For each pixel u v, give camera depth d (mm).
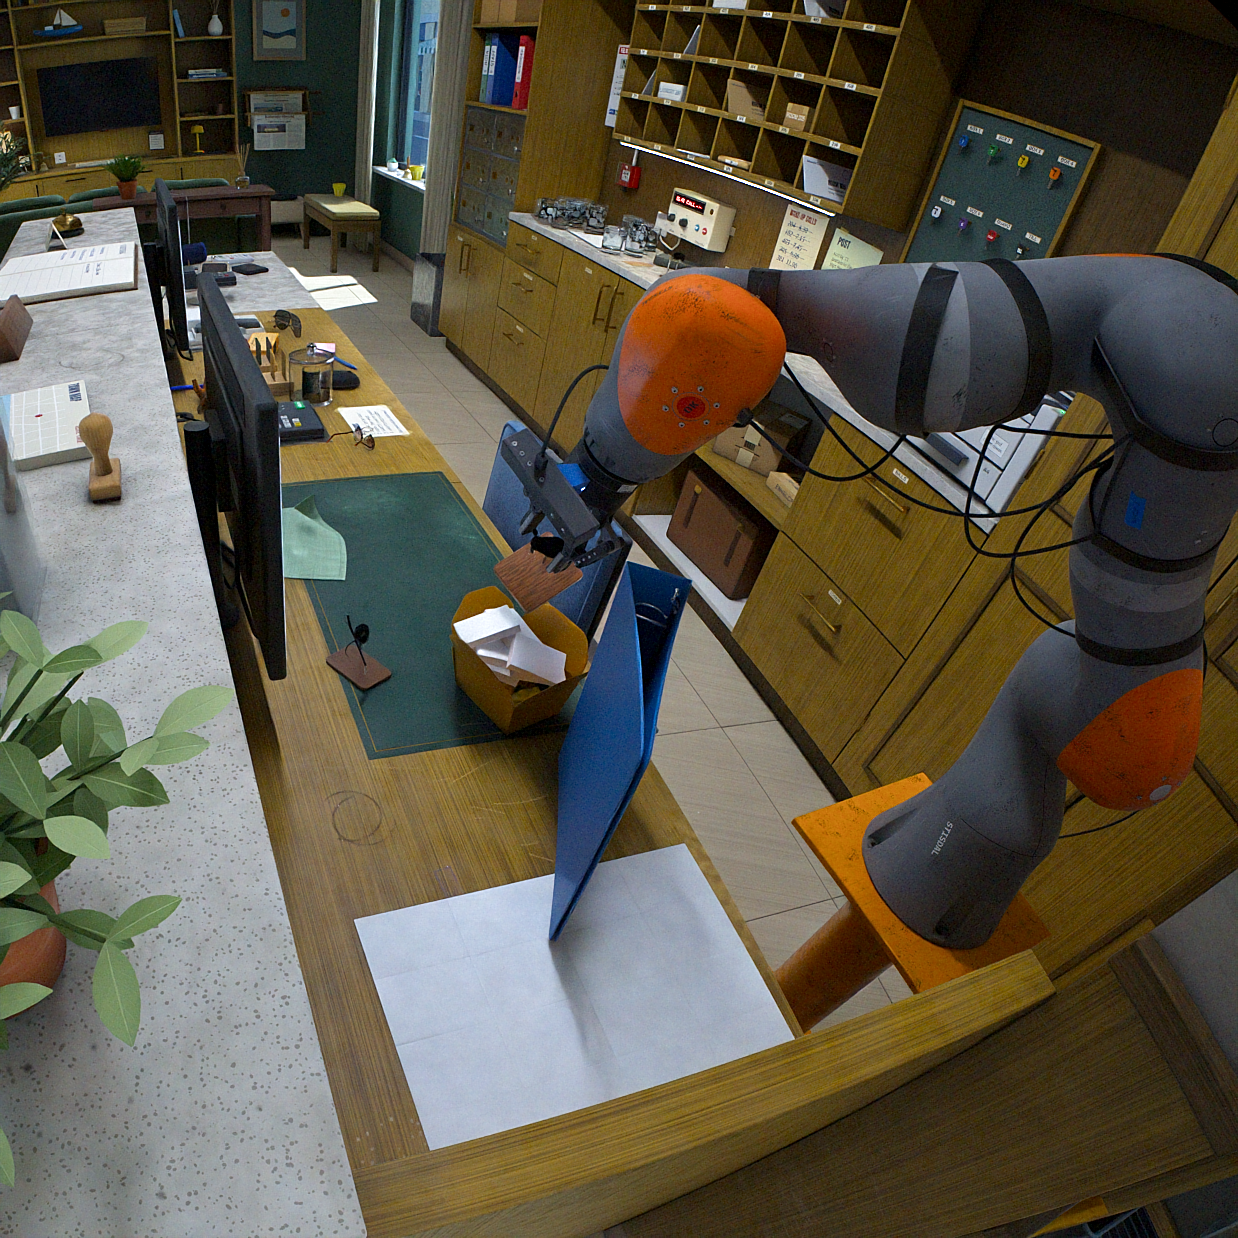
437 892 821
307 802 884
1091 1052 401
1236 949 300
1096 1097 398
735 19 1414
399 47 3872
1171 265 294
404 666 1022
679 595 702
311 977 761
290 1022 371
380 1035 729
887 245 1495
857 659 1694
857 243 1582
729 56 1547
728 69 1564
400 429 1456
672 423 540
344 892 818
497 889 825
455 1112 688
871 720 1695
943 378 405
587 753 765
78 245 1323
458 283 3277
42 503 642
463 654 921
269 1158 334
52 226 1256
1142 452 356
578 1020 741
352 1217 321
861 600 1630
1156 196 802
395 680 1005
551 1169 372
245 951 392
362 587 1122
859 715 1732
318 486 1301
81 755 269
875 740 1697
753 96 1518
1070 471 1006
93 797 311
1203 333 275
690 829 883
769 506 1905
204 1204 321
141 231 3484
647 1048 726
